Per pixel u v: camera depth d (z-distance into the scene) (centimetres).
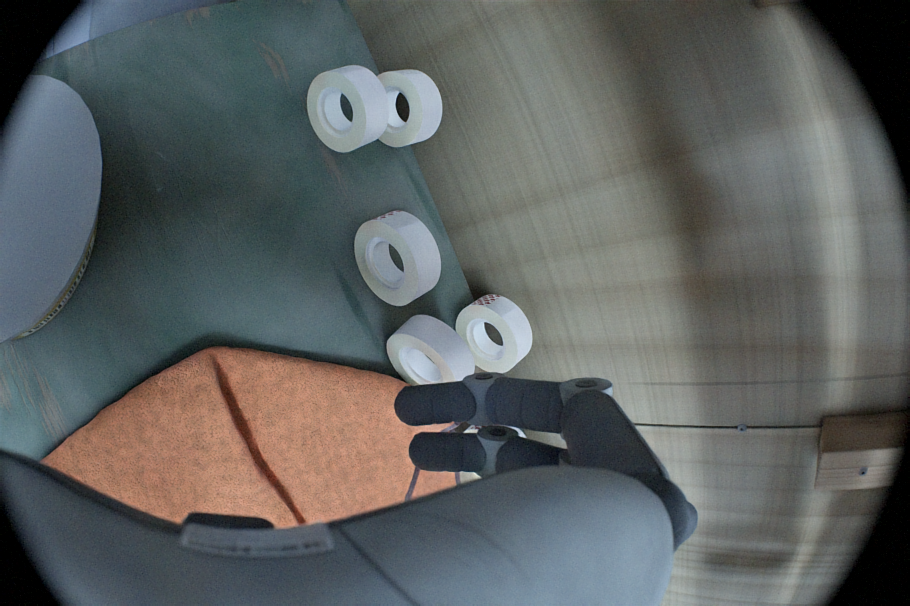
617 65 21.1
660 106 20.8
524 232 31.8
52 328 14.5
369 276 27.2
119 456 16.0
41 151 10.4
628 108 22.2
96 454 15.0
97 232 16.4
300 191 24.9
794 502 24.2
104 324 16.7
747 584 30.5
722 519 30.3
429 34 27.8
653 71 19.9
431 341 25.1
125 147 17.2
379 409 26.6
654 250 25.7
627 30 19.4
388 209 29.4
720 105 18.3
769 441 24.6
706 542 32.6
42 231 10.9
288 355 24.0
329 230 26.2
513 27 23.8
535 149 27.8
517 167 29.4
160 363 18.8
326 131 24.9
